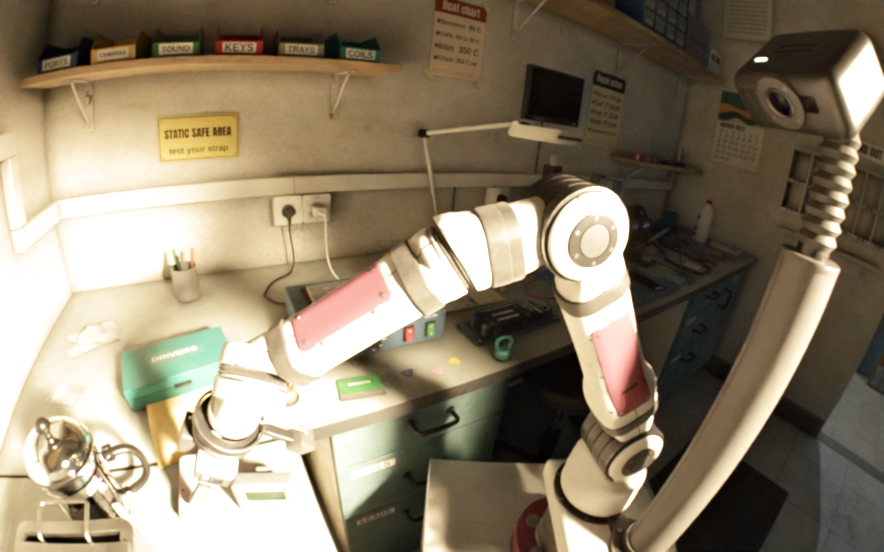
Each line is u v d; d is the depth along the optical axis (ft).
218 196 2.967
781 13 4.289
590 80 4.874
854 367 4.071
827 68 0.416
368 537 2.673
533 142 4.748
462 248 0.798
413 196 4.140
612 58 4.945
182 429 0.958
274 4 2.660
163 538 1.035
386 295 0.816
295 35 2.870
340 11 2.976
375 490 2.459
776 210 5.264
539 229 0.829
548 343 2.767
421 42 3.493
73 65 1.585
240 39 2.587
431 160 4.086
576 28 4.404
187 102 2.612
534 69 3.971
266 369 0.829
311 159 3.401
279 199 3.245
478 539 1.760
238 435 0.930
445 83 3.811
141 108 2.409
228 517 1.226
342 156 3.552
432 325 2.560
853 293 4.125
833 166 0.585
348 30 3.089
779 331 0.725
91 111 2.150
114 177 2.470
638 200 6.607
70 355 1.801
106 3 1.866
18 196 1.494
